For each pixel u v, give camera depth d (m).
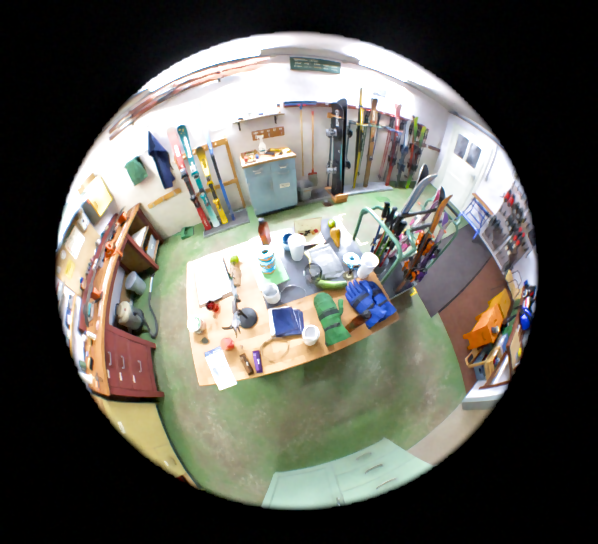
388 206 0.849
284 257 1.006
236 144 1.618
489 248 1.915
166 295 1.733
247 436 0.958
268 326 0.800
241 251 1.047
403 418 0.937
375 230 2.124
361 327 0.774
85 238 0.780
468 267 1.741
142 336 1.428
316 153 2.074
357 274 0.917
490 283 1.540
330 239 1.065
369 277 0.915
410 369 1.209
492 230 1.524
